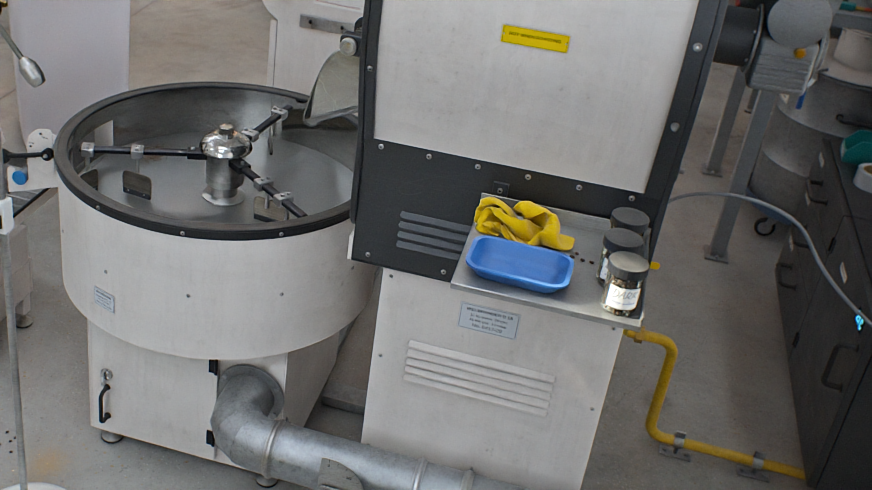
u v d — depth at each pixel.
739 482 2.756
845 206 2.910
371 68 1.806
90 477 2.562
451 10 1.725
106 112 2.596
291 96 2.739
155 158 2.644
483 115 1.821
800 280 3.174
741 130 4.840
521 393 2.121
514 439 2.187
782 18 1.880
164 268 2.167
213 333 2.237
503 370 2.109
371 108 1.872
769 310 3.505
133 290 2.223
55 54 3.887
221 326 2.229
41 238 3.497
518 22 1.701
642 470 2.761
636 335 2.677
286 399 2.439
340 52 2.067
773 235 3.970
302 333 2.314
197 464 2.632
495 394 2.141
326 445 2.212
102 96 4.035
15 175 2.513
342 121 2.664
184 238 2.123
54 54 3.886
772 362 3.244
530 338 2.063
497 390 2.140
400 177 1.958
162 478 2.579
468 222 1.960
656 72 1.673
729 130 4.304
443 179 1.934
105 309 2.296
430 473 2.166
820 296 2.907
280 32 3.150
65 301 3.194
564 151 1.822
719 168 4.389
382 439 2.292
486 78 1.767
